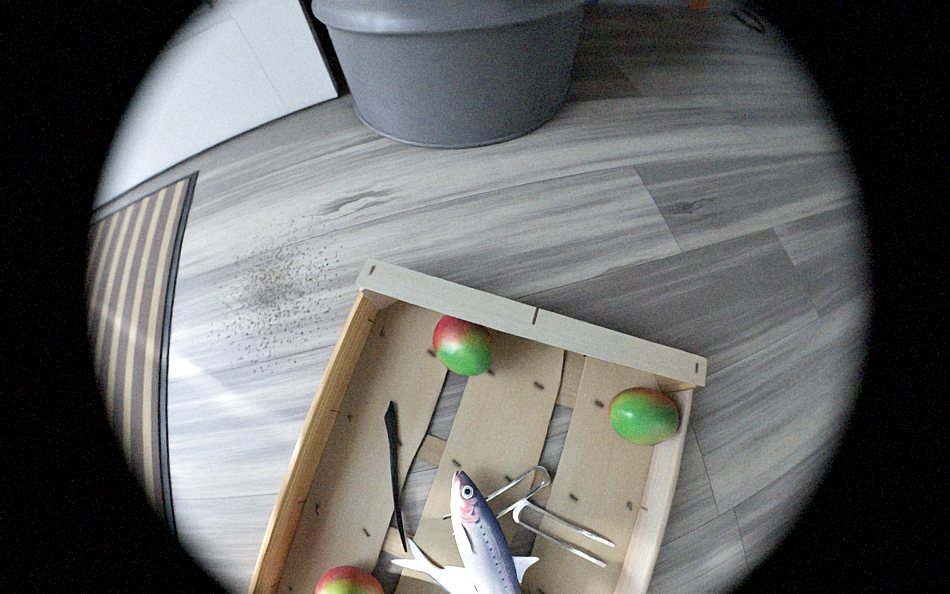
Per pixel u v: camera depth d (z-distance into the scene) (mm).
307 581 281
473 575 255
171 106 441
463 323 321
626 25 705
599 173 495
